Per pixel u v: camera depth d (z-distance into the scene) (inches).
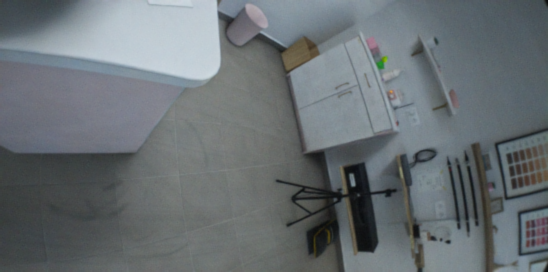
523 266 23.90
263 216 46.99
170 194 32.10
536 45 24.47
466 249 37.61
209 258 33.47
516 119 30.82
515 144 30.83
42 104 7.96
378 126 48.85
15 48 3.33
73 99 8.77
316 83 63.60
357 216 54.68
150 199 29.20
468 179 40.20
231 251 37.46
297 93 69.33
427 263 45.21
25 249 13.12
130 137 18.67
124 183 26.74
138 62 6.89
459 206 41.23
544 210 22.72
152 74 7.56
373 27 61.41
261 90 60.59
